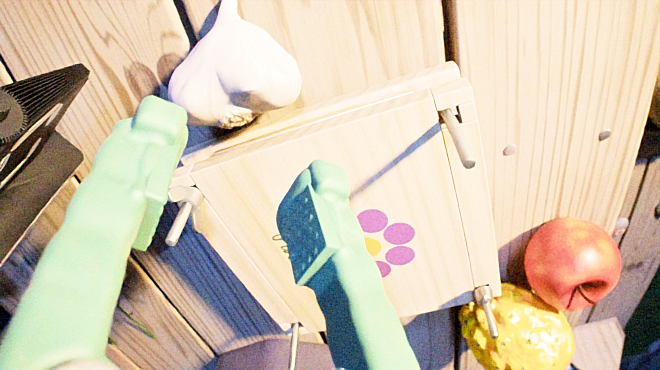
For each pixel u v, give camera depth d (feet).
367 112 0.627
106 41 0.680
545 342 0.842
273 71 0.561
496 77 0.702
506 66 0.687
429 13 0.637
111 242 0.253
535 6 0.614
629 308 2.775
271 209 0.747
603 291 0.801
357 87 0.730
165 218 0.968
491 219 0.743
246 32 0.572
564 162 0.813
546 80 0.698
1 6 0.627
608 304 2.727
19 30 0.660
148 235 0.326
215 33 0.563
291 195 0.469
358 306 0.343
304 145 0.654
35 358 0.166
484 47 0.667
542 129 0.765
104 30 0.666
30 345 0.169
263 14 0.649
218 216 0.767
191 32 0.712
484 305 0.846
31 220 0.656
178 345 1.404
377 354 0.306
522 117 0.751
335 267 0.383
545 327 0.861
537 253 0.857
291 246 0.444
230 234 0.796
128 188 0.297
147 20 0.656
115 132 0.347
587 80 0.690
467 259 0.819
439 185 0.695
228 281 1.119
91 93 0.750
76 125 0.800
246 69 0.541
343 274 0.373
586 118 0.742
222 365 1.350
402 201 0.722
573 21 0.623
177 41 0.681
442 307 0.934
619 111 0.726
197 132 0.804
